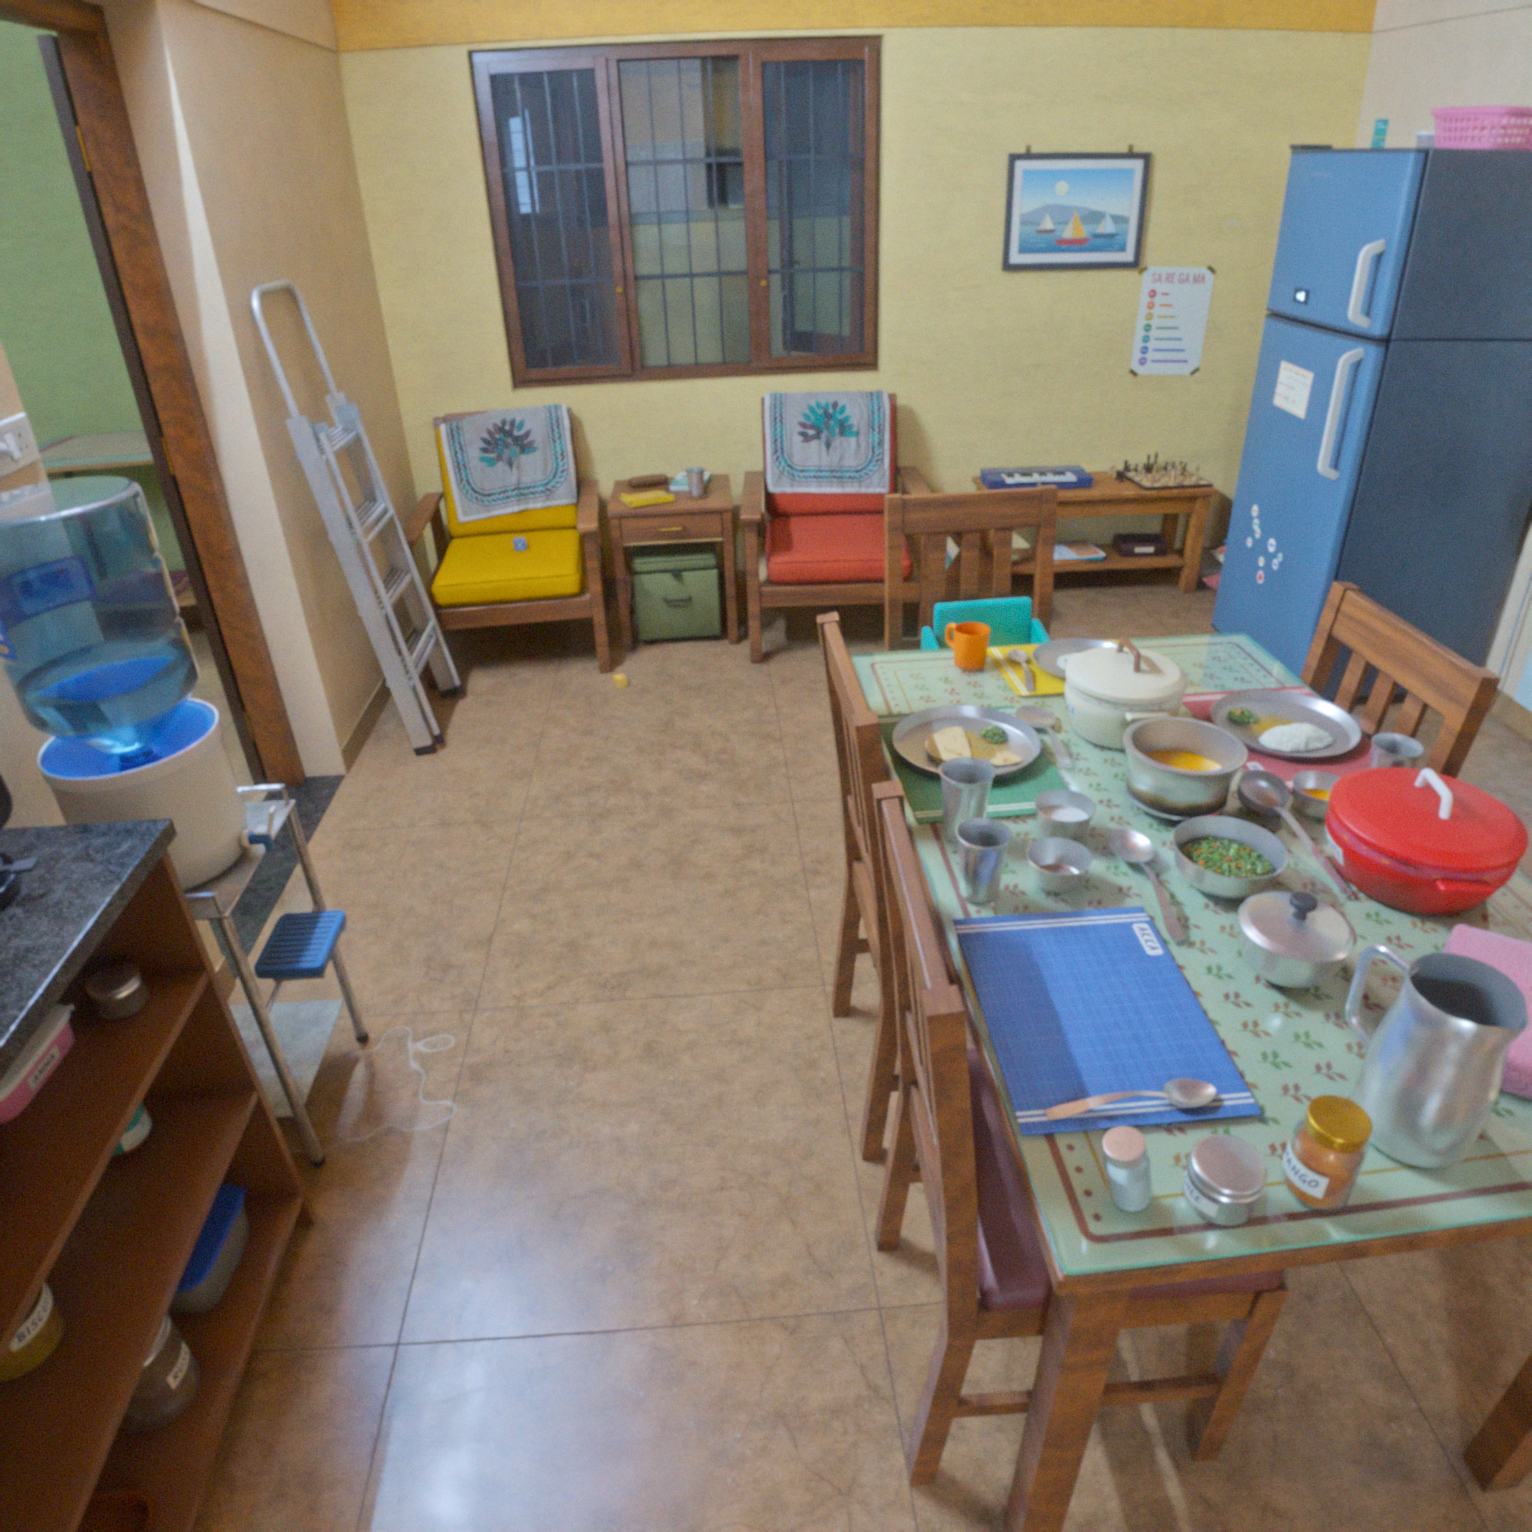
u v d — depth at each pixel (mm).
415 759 3377
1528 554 3201
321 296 3292
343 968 2170
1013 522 2542
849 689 1591
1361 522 3130
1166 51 3678
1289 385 3292
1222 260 4063
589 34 3527
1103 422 4364
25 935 1214
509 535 4099
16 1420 1201
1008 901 1421
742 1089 2123
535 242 3935
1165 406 4346
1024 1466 1272
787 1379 1596
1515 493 3114
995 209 3920
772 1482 1462
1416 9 3412
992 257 4007
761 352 4160
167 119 2375
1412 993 965
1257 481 3547
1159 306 4137
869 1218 1848
